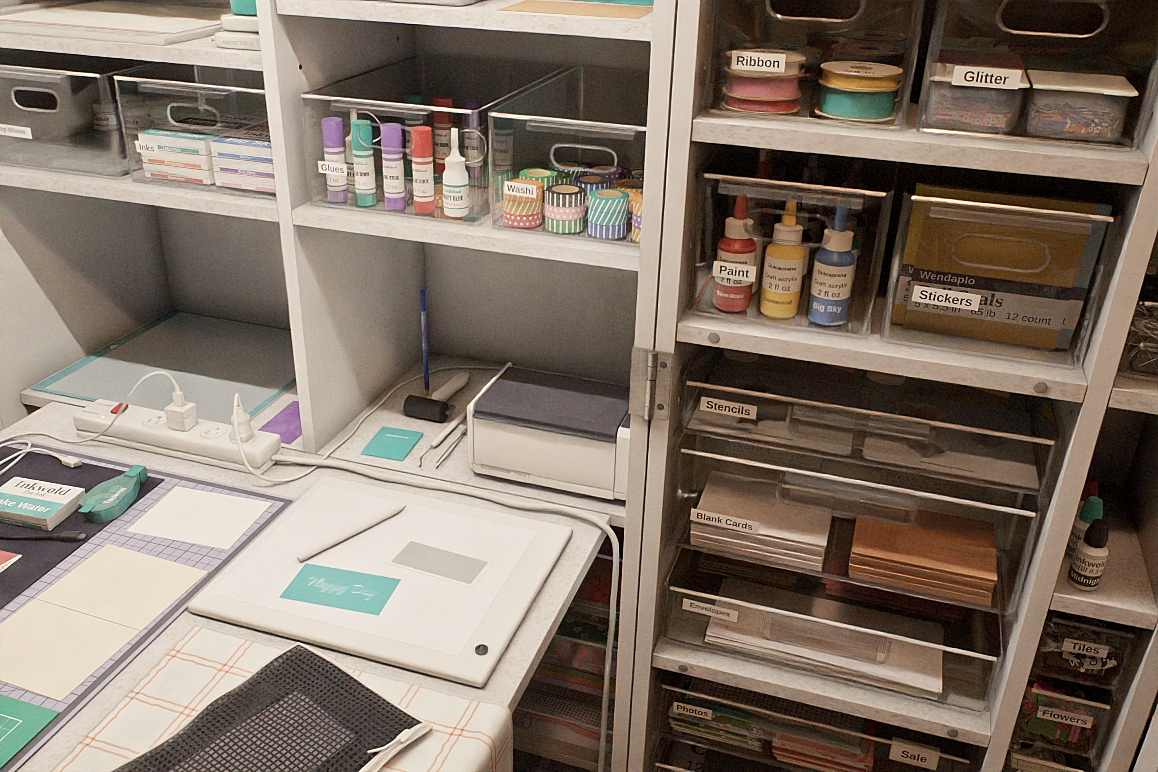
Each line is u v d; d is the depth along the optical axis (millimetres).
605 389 1348
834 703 1068
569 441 1281
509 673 1030
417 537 1212
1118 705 993
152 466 1363
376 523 1231
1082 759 1089
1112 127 819
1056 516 906
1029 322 892
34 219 1514
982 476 944
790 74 863
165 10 1428
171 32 1252
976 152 802
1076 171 785
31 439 1418
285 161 1223
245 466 1348
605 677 1328
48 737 938
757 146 853
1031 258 859
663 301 936
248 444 1350
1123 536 1022
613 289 1550
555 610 1118
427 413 1477
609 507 1300
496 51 1453
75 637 1057
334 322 1394
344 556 1176
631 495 1037
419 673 1027
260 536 1208
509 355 1657
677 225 902
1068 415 910
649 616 1094
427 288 1653
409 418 1496
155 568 1162
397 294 1561
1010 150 794
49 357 1585
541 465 1310
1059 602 940
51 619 1081
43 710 964
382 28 1389
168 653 1043
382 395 1558
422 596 1115
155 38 1223
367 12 1121
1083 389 852
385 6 1111
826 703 1071
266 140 1306
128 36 1234
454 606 1102
